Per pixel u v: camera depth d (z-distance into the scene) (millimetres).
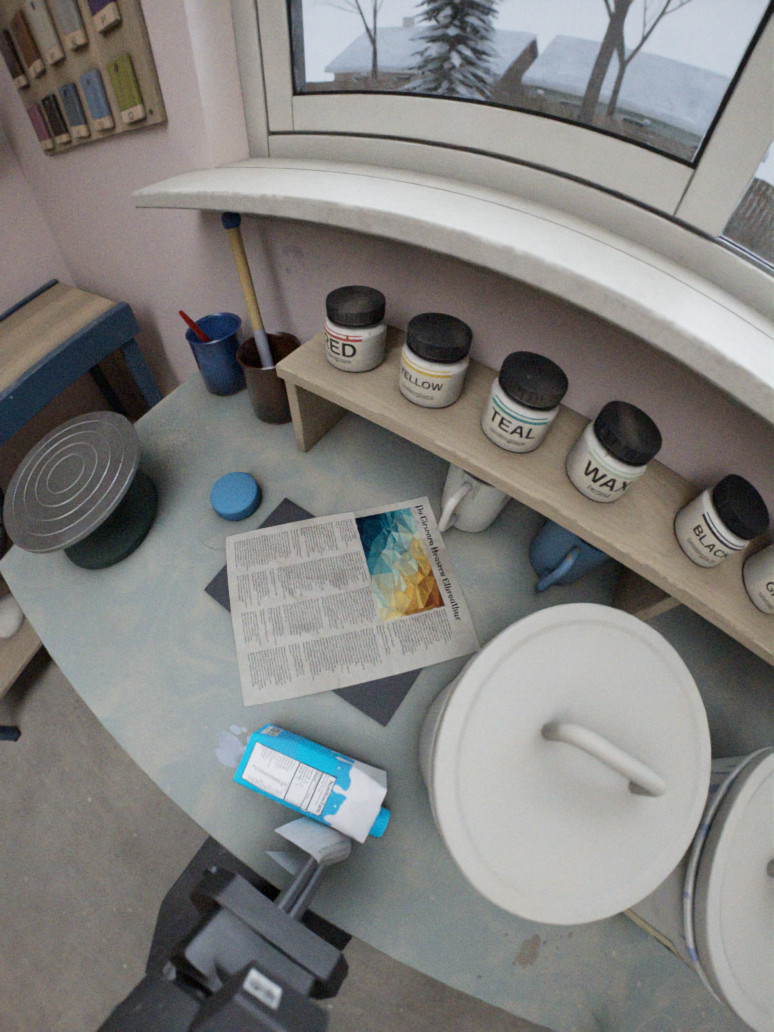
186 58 246
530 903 144
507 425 320
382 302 341
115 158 423
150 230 542
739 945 110
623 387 332
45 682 1014
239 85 308
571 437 361
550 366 301
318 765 296
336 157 356
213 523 484
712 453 308
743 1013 86
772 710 346
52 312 724
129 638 401
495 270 226
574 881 151
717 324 186
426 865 293
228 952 130
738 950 108
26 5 201
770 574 245
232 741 352
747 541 245
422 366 330
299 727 365
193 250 534
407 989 617
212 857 693
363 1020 563
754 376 159
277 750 298
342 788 283
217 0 208
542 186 276
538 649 227
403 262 374
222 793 323
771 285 203
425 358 322
